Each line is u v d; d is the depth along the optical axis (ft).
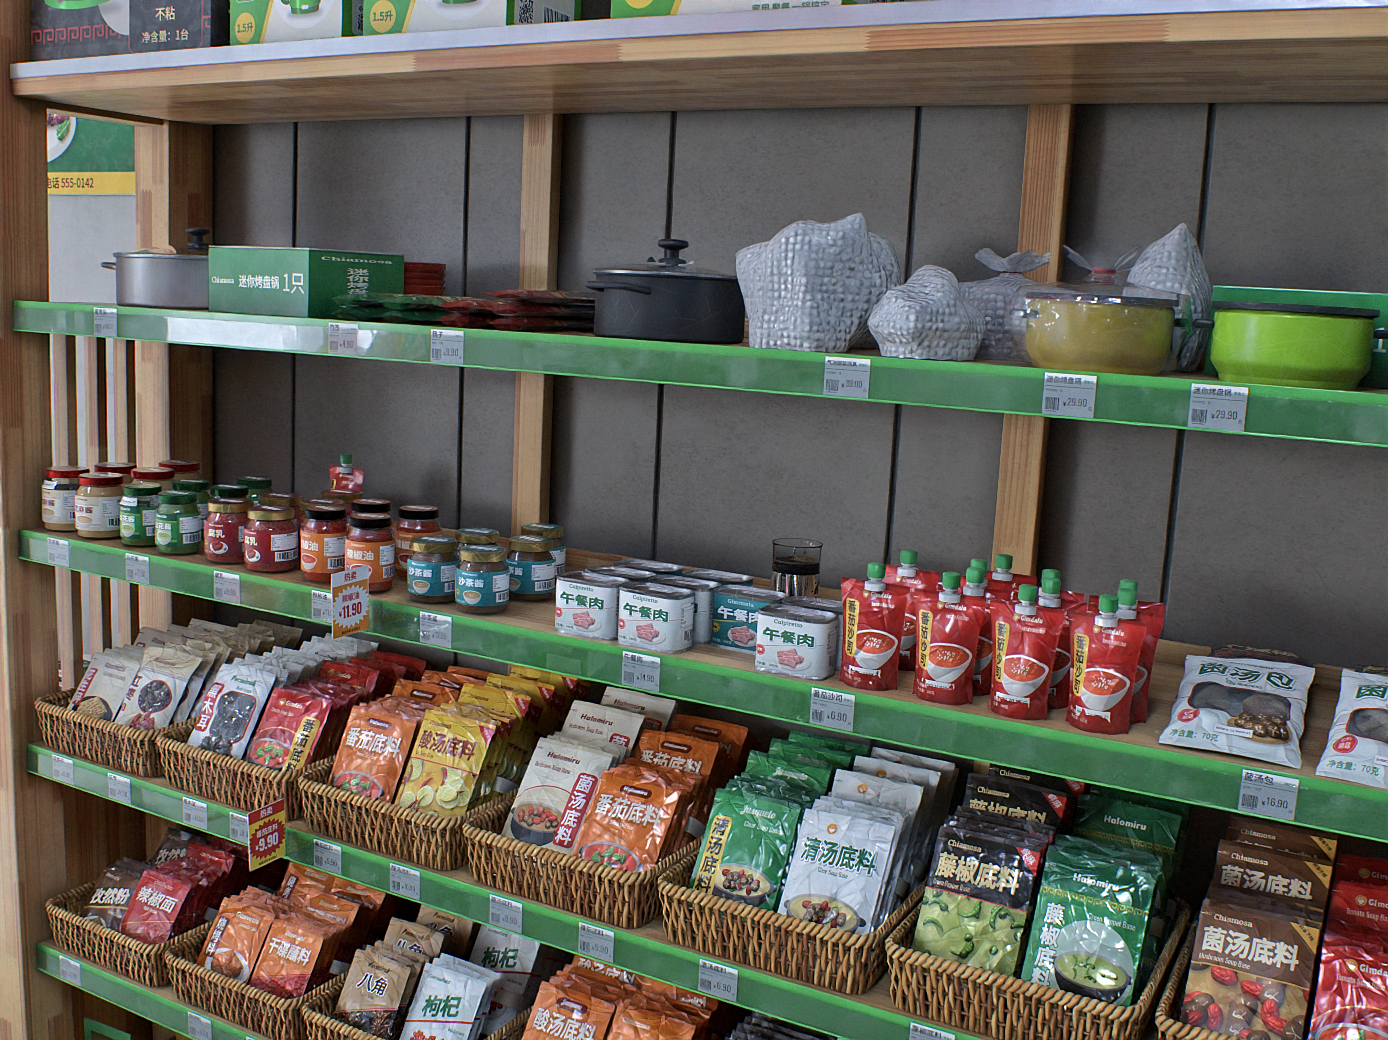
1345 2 4.263
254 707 7.481
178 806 7.416
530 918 6.311
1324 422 4.449
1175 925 5.768
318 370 8.550
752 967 5.811
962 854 5.618
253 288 6.907
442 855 6.633
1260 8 4.385
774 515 7.140
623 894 6.061
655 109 6.964
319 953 7.538
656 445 7.437
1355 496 5.792
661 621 5.844
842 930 5.548
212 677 7.992
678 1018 6.651
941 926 5.541
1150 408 4.714
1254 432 4.558
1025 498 6.357
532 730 7.156
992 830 5.685
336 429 8.534
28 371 7.742
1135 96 5.718
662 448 7.417
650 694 7.649
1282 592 5.981
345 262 6.865
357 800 6.744
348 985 7.300
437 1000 7.114
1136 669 5.121
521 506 7.753
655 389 7.394
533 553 6.643
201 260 7.400
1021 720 5.133
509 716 7.000
